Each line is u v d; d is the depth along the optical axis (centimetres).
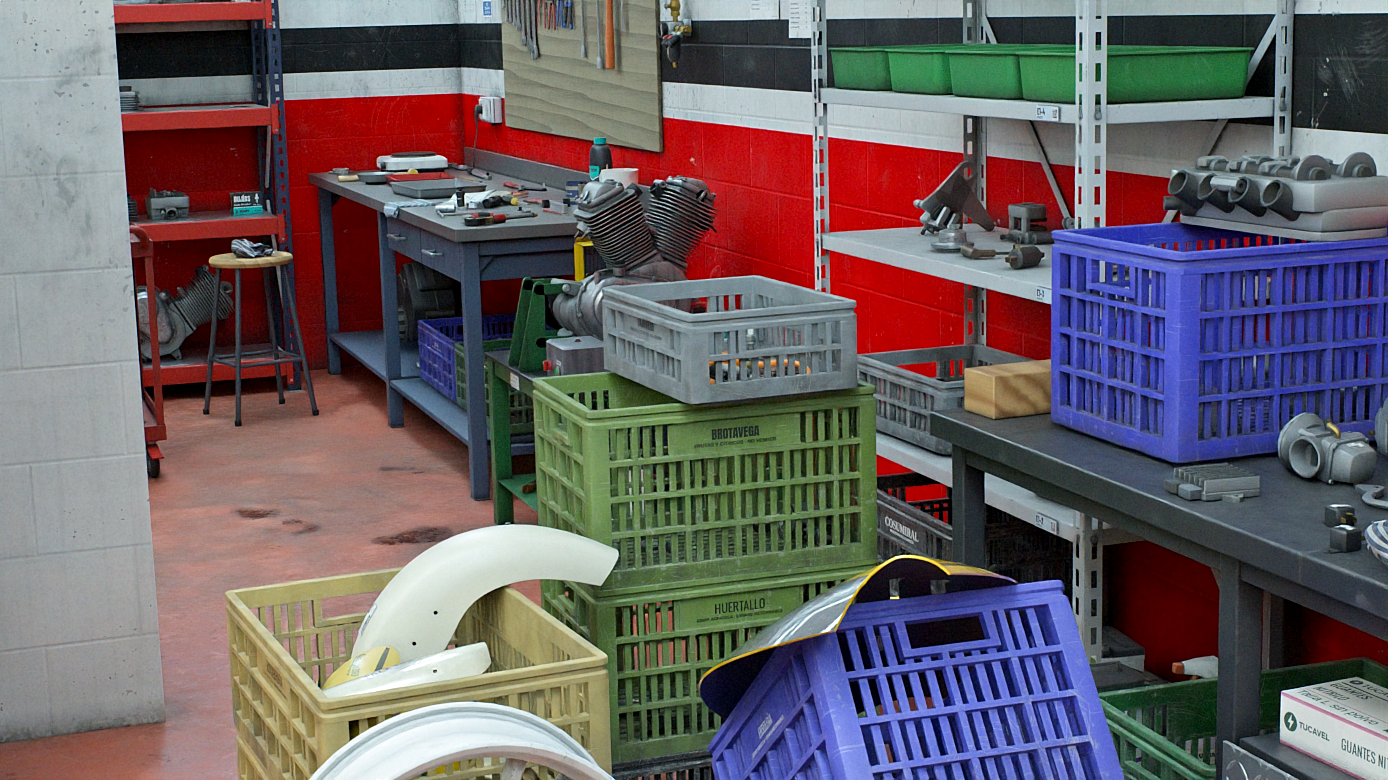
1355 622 241.1
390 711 271.9
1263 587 258.0
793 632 242.7
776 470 378.8
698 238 641.1
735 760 283.6
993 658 252.6
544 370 560.1
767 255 588.0
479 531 321.7
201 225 837.8
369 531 623.0
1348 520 254.1
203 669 494.1
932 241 430.7
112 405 443.3
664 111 661.3
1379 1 329.9
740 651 249.9
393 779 235.6
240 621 312.4
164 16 820.3
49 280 434.9
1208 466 278.5
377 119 905.0
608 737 285.8
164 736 448.3
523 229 647.4
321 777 248.1
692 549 357.7
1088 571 354.1
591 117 730.6
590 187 586.0
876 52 420.0
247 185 890.8
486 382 679.9
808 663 249.4
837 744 243.0
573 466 340.4
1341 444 276.5
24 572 442.6
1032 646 267.8
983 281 380.4
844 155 531.8
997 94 374.1
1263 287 290.3
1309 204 290.9
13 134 428.0
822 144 449.7
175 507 660.4
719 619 343.6
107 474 445.2
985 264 390.7
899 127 499.9
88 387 441.0
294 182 897.3
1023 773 247.2
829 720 244.6
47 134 430.2
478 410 654.8
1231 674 265.3
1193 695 323.4
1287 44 351.0
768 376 335.0
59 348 437.8
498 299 884.5
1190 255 284.2
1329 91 343.8
